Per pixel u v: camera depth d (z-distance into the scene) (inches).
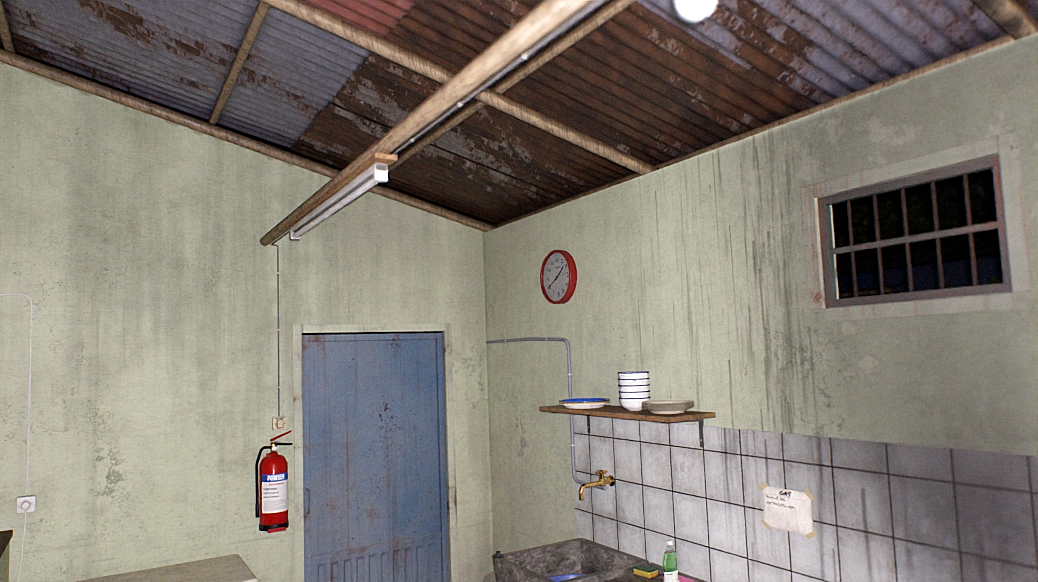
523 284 163.94
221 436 144.60
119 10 113.52
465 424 174.15
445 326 173.71
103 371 134.72
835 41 89.24
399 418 167.17
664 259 122.85
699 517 114.45
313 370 157.26
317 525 154.55
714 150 113.11
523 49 59.39
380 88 123.83
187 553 139.32
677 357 119.76
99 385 134.16
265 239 147.81
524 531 162.09
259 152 152.41
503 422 171.22
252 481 146.92
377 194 167.63
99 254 136.20
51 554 127.76
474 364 177.05
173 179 144.40
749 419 106.29
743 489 106.71
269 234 143.76
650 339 125.71
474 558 172.01
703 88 104.94
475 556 172.20
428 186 167.06
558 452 150.49
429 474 169.57
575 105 116.26
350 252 162.77
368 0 98.54
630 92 109.73
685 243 118.47
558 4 53.02
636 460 128.09
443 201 175.90
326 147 154.66
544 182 152.71
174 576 127.14
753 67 98.07
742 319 107.70
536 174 150.37
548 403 154.10
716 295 112.33
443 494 170.06
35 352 129.35
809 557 96.64
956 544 80.10
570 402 129.25
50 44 129.07
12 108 131.02
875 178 89.34
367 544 159.94
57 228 132.98
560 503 149.58
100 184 137.41
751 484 105.41
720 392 111.34
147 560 135.61
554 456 151.79
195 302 144.40
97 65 134.94
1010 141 76.08
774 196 102.87
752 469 105.29
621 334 132.75
